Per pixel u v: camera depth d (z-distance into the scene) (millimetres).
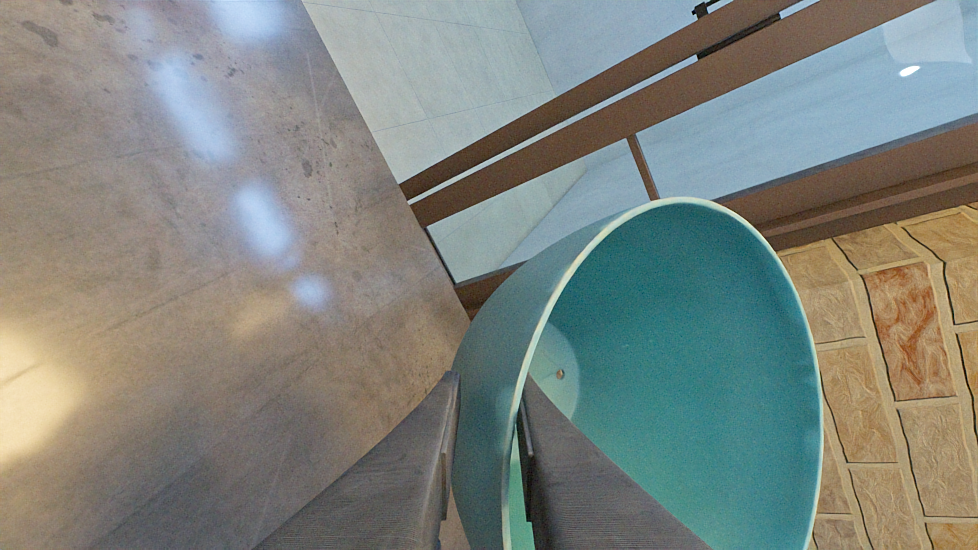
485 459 114
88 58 335
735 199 649
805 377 198
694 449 231
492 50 3325
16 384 257
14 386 256
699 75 601
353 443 436
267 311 400
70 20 331
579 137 708
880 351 523
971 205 525
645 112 650
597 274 231
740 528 199
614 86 699
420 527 66
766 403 212
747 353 217
